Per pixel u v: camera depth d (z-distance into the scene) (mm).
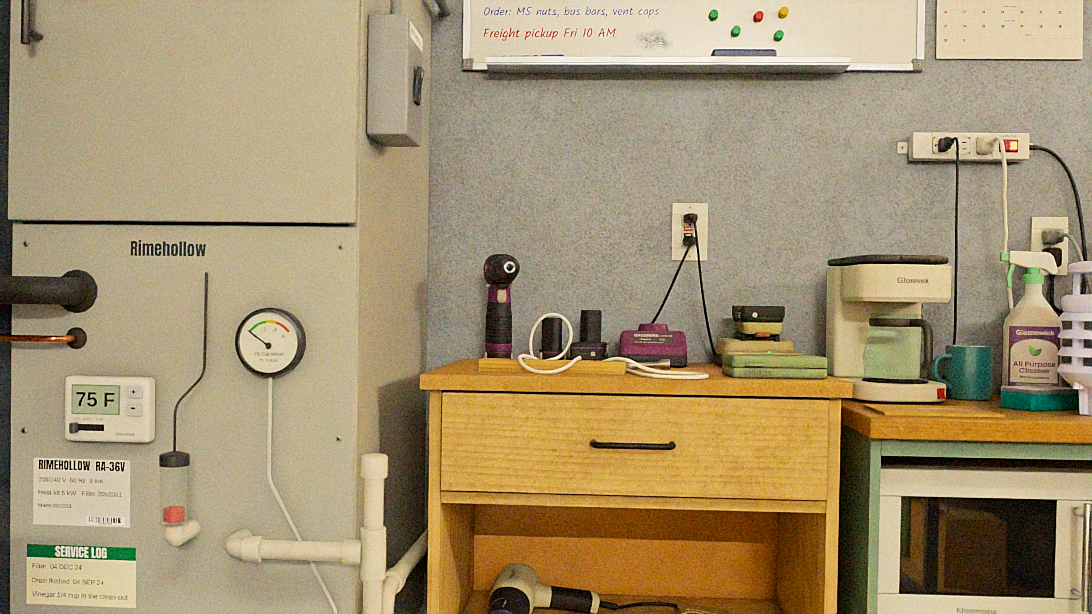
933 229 1934
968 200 1929
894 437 1458
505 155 1986
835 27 1931
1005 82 1922
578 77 1975
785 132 1950
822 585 1528
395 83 1461
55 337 1420
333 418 1438
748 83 1954
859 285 1697
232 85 1430
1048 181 1919
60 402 1464
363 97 1449
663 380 1502
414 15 1816
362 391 1471
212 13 1431
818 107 1945
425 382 1525
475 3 1976
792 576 1770
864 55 1928
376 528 1362
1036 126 1919
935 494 1544
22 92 1451
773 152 1952
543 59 1907
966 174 1928
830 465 1509
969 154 1894
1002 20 1913
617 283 1974
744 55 1891
